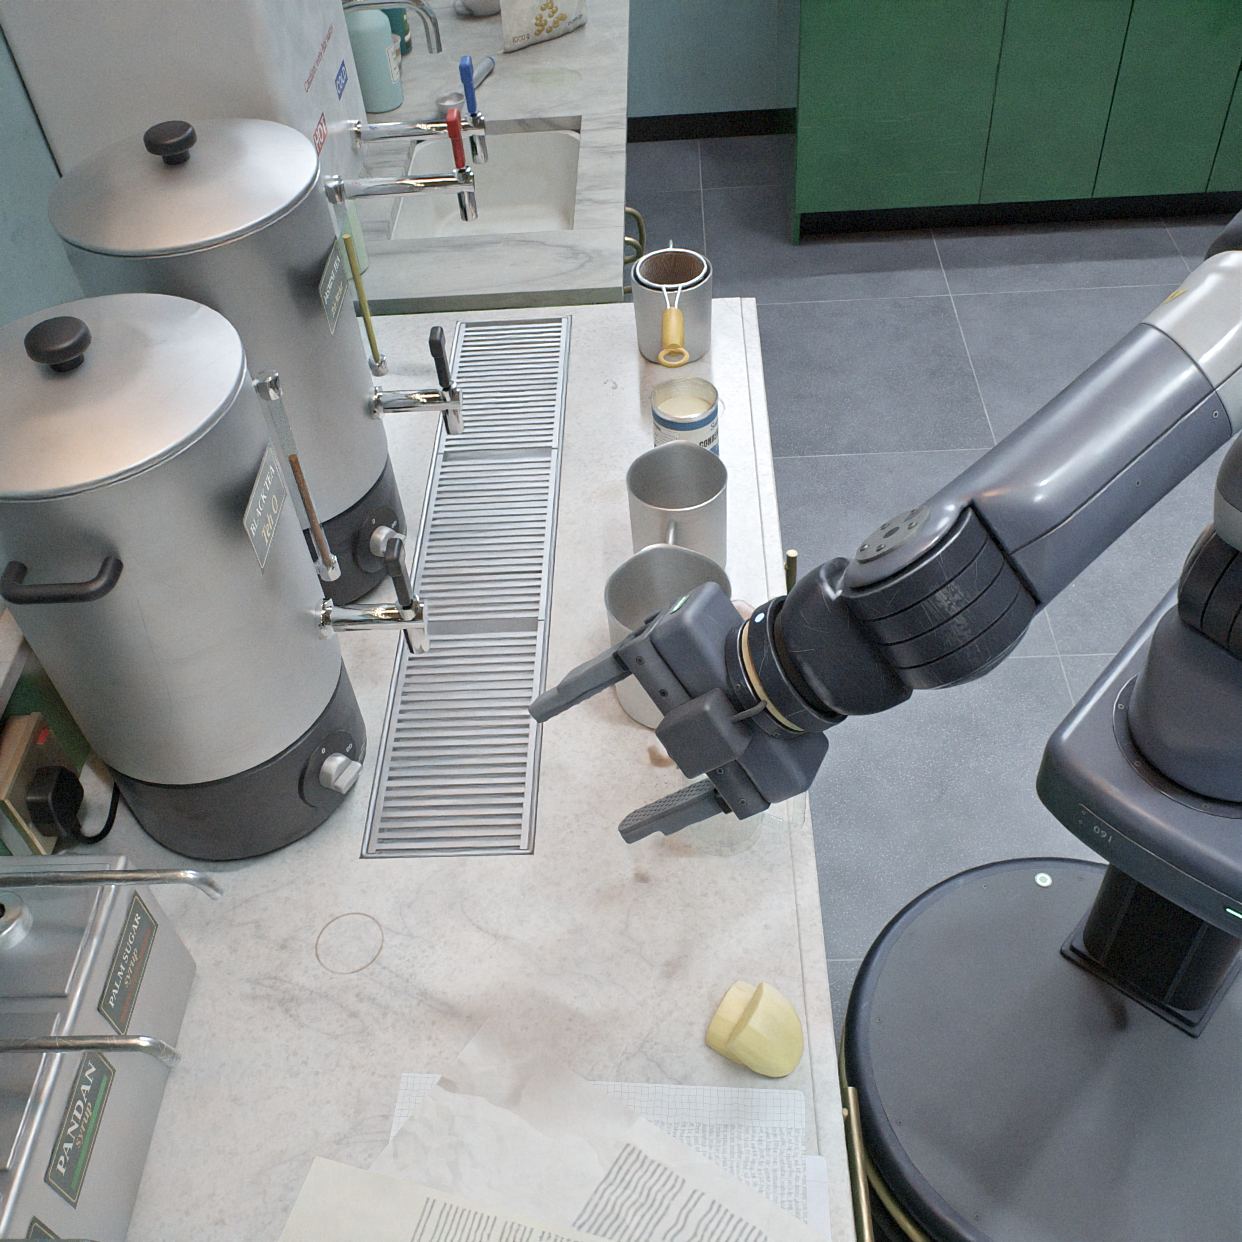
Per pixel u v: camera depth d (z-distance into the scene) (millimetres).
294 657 970
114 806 1131
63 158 1185
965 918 1696
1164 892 1007
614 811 1098
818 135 3123
